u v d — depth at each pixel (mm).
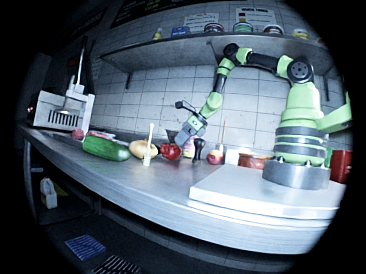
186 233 162
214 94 509
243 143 792
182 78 972
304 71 277
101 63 1354
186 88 954
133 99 1116
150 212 183
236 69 840
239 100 821
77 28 1920
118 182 211
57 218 798
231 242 141
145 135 1038
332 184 276
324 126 206
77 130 563
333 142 583
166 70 1028
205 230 154
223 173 336
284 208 144
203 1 962
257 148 761
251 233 135
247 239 135
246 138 789
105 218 1060
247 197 171
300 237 111
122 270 562
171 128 966
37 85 2138
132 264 625
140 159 464
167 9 1110
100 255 631
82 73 1483
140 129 1060
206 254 793
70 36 1992
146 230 969
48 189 901
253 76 798
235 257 723
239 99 821
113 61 958
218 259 760
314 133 239
